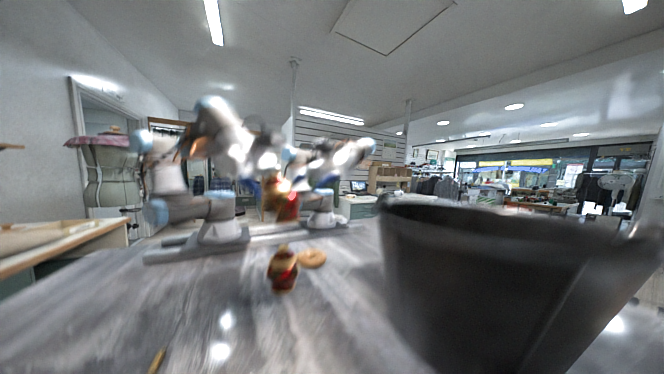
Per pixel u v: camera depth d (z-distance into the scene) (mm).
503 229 335
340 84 2294
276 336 268
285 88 2453
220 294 354
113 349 241
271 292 365
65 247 636
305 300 345
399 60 1779
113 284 374
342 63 1857
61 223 795
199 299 339
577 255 238
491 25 1338
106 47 1631
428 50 1625
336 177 333
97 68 1527
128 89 1943
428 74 2006
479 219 367
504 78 2036
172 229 2662
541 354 165
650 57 1406
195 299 338
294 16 1317
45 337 254
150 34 1541
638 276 137
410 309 231
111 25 1457
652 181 2899
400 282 238
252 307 323
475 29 1379
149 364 224
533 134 4477
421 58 1738
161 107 2739
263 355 239
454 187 2569
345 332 278
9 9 950
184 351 241
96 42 1519
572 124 3594
